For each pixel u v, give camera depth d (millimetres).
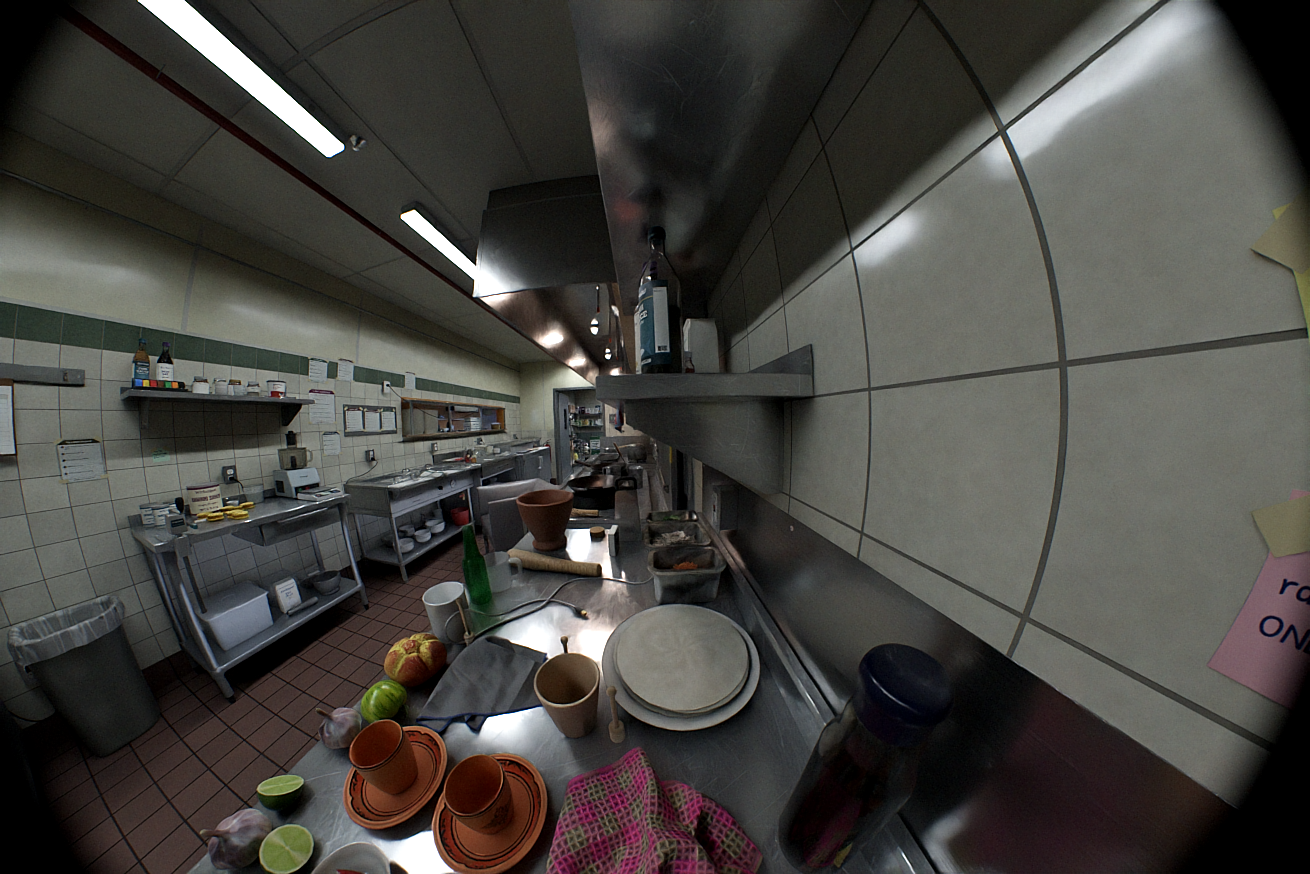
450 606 382
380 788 115
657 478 2406
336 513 1174
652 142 257
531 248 1118
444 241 1331
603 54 147
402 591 1559
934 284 130
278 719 433
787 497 375
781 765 184
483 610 485
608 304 2486
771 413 381
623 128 235
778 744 211
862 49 104
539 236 1115
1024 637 66
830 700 212
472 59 464
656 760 211
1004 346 91
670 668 328
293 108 336
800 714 230
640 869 91
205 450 665
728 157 275
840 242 217
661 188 341
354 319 1670
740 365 556
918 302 146
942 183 101
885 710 80
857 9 80
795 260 305
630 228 440
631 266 578
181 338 520
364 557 1646
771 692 289
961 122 72
